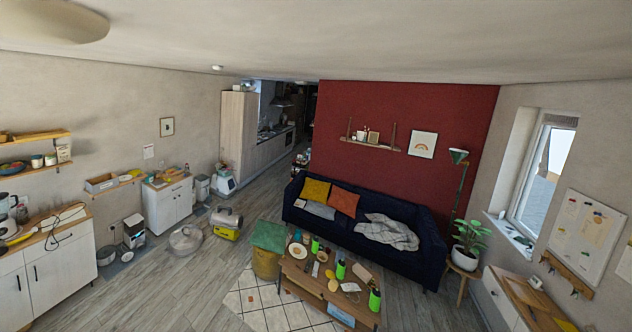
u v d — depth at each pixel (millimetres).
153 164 2798
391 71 1487
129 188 2548
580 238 1210
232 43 793
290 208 2887
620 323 992
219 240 2668
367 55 885
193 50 1031
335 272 1865
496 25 433
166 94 2820
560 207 1367
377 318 1506
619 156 1100
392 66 1203
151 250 2464
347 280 1794
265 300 1952
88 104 2051
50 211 1876
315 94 8956
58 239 1662
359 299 1614
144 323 1717
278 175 4717
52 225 1704
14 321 1502
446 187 2559
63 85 1864
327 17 445
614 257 1054
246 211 3311
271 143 4904
